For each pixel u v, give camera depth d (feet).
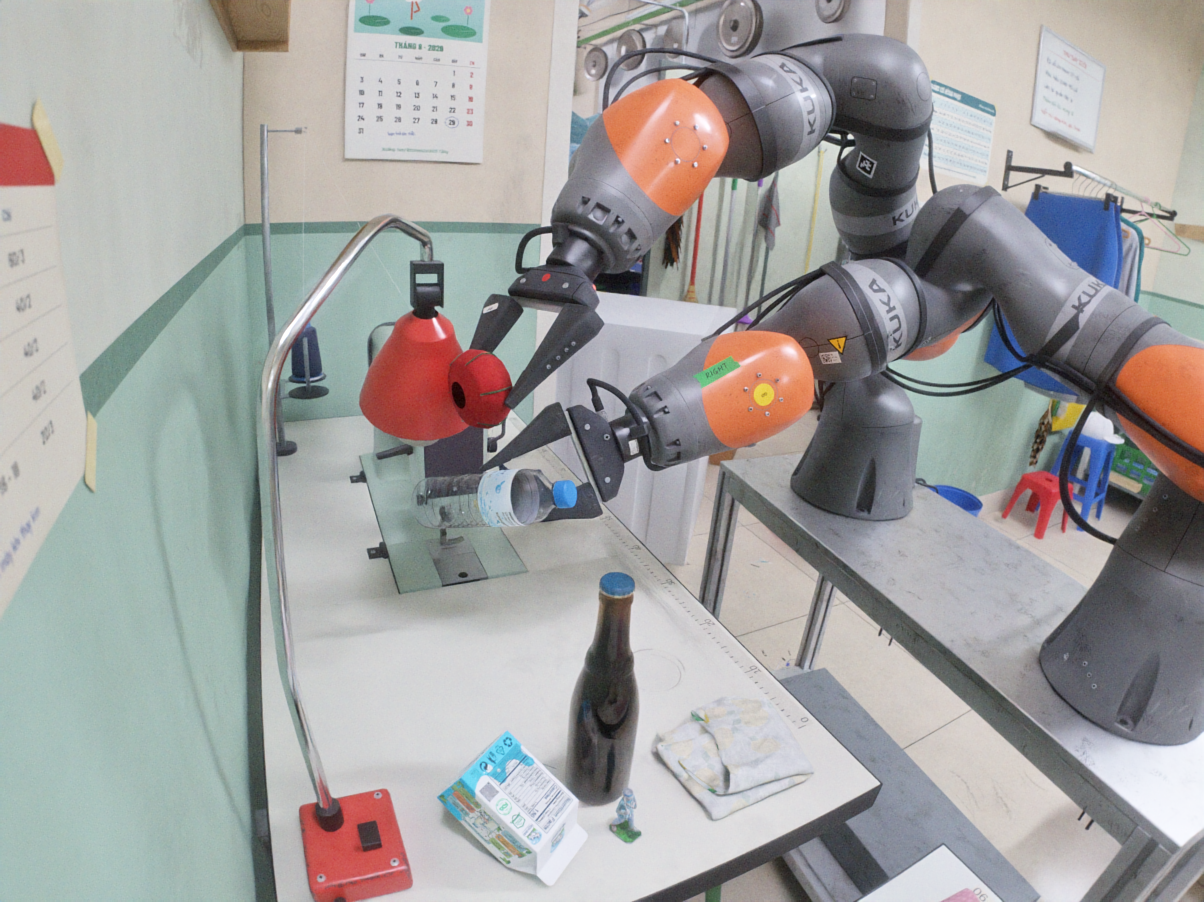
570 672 2.351
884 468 3.612
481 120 4.401
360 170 4.205
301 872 1.462
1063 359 2.220
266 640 2.325
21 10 0.606
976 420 8.484
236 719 1.796
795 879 3.915
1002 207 2.346
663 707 2.210
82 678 0.700
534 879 1.546
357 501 3.450
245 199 3.940
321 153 4.049
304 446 4.076
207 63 2.117
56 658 0.633
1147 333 1.921
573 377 6.885
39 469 0.658
